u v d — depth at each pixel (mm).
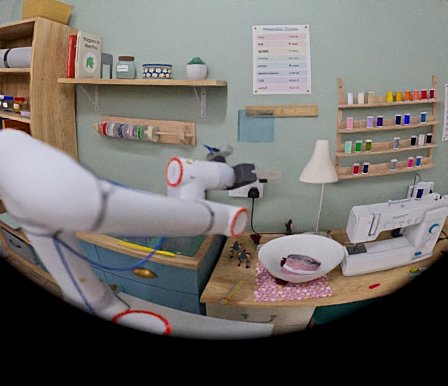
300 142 1094
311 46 1129
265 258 710
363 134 1040
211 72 1203
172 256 665
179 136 1095
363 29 1088
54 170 239
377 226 634
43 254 263
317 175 688
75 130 1293
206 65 1093
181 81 1016
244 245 928
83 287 279
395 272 518
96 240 696
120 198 276
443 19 999
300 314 490
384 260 563
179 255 675
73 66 1184
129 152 1242
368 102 1015
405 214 615
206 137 1176
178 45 1247
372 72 1062
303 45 1135
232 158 1143
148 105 1246
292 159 1092
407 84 1019
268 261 705
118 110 1276
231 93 1176
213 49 1212
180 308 626
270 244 776
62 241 288
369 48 1075
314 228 1024
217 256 906
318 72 1112
